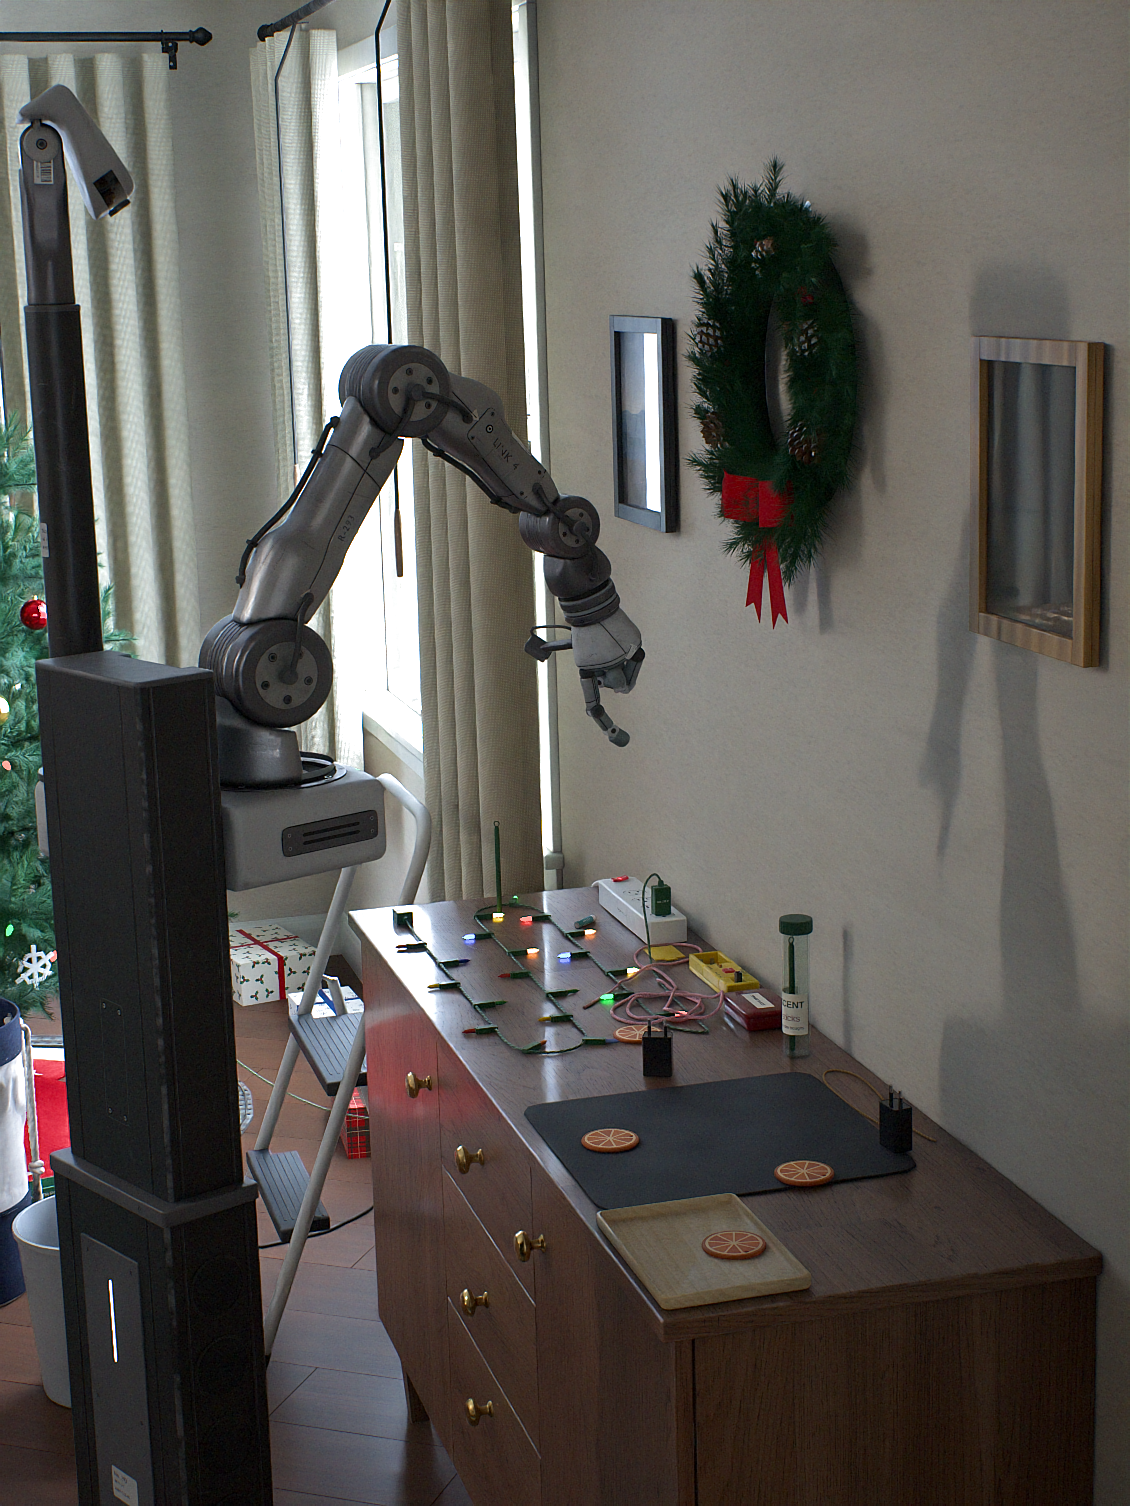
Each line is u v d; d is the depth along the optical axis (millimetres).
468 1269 3020
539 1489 2748
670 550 3370
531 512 2421
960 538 2461
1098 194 2130
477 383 2350
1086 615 2175
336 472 2288
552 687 4002
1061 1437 2326
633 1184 2479
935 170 2445
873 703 2716
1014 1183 2466
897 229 2546
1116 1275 2268
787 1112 2673
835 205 2701
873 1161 2523
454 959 3274
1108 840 2212
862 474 2692
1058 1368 2310
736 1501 2238
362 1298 4131
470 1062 2877
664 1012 3021
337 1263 4278
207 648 2305
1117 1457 2297
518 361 3820
